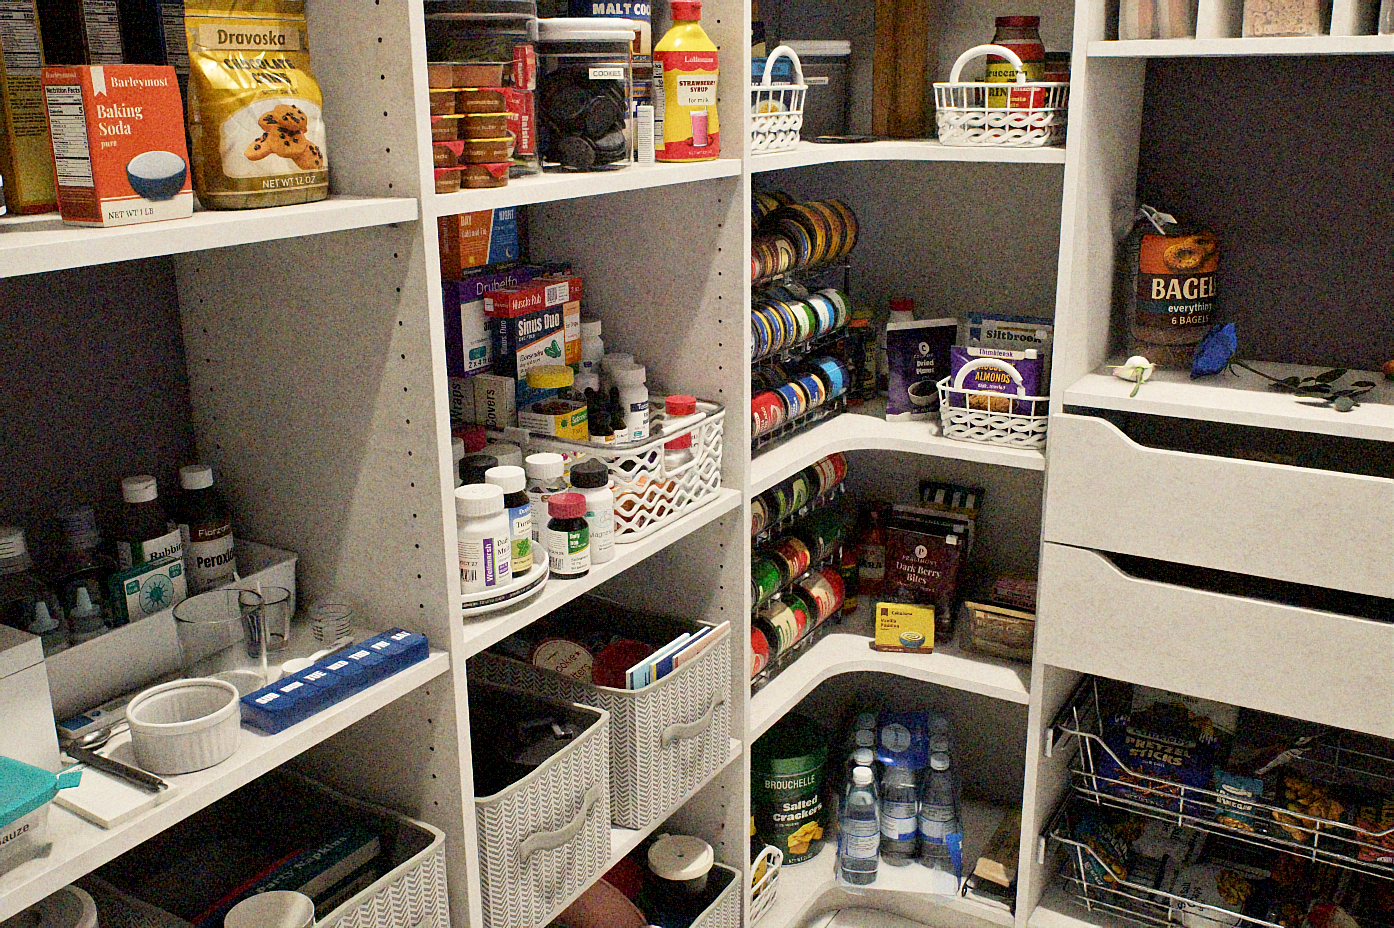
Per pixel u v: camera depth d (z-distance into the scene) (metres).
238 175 1.081
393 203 1.163
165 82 1.005
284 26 1.134
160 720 1.141
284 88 1.107
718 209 1.722
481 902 1.427
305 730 1.157
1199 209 2.078
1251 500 1.780
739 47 1.650
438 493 1.267
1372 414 1.754
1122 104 1.974
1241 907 2.082
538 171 1.510
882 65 2.155
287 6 1.136
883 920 2.306
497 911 1.432
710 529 1.854
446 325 1.661
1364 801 1.986
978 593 2.419
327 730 1.181
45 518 1.299
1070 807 2.263
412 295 1.222
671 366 1.821
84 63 1.109
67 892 1.104
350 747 1.431
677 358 1.812
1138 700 2.242
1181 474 1.820
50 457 1.294
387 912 1.268
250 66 1.097
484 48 1.380
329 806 1.428
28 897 0.942
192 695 1.152
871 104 2.297
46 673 1.073
